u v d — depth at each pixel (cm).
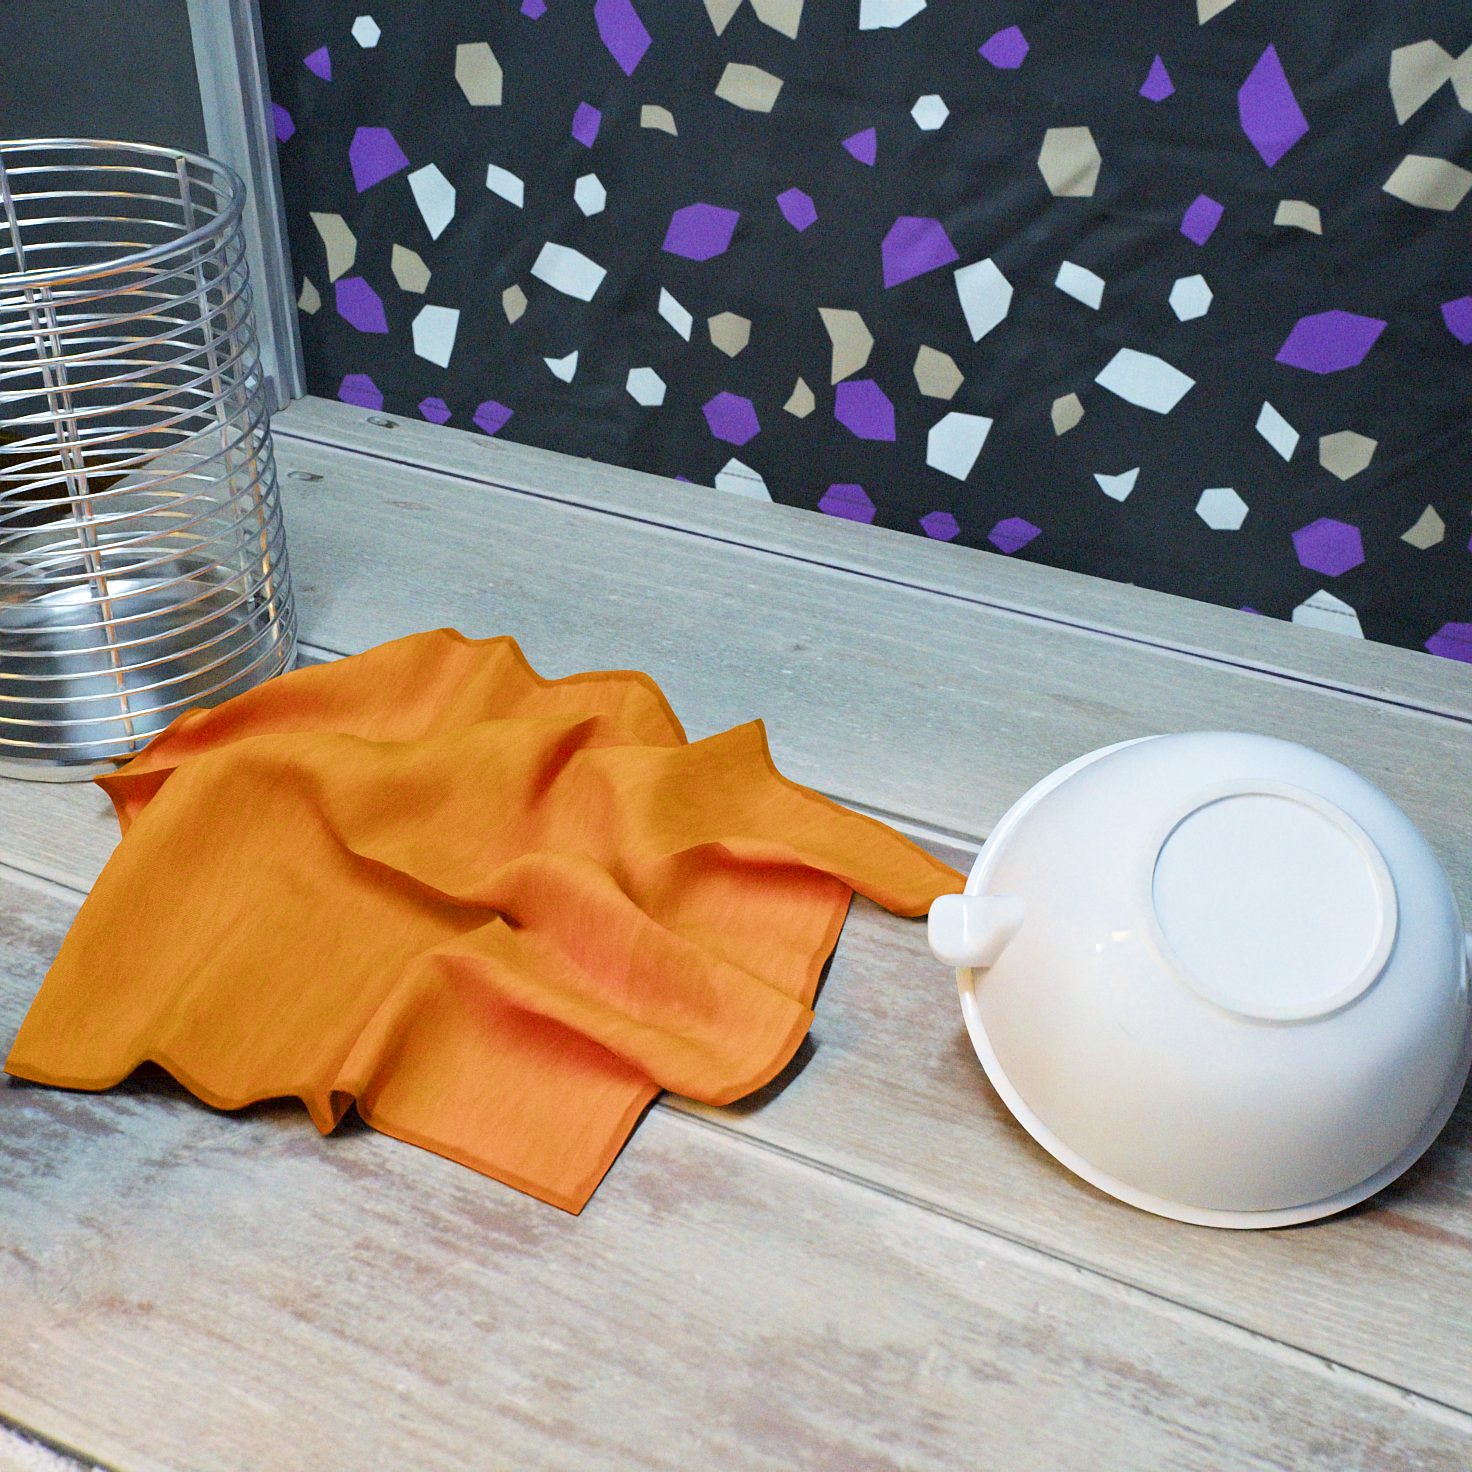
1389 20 53.1
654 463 73.1
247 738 51.9
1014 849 44.2
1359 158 55.4
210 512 53.9
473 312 73.2
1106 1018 40.0
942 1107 45.4
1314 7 53.8
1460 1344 39.9
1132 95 57.4
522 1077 46.0
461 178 70.2
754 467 71.0
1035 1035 41.9
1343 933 39.5
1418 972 39.5
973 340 64.1
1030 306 62.5
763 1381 39.0
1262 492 62.3
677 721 57.4
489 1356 39.5
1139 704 60.0
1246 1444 37.9
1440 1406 38.6
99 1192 43.2
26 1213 42.7
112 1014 47.6
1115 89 57.5
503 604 65.1
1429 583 61.3
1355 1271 41.4
